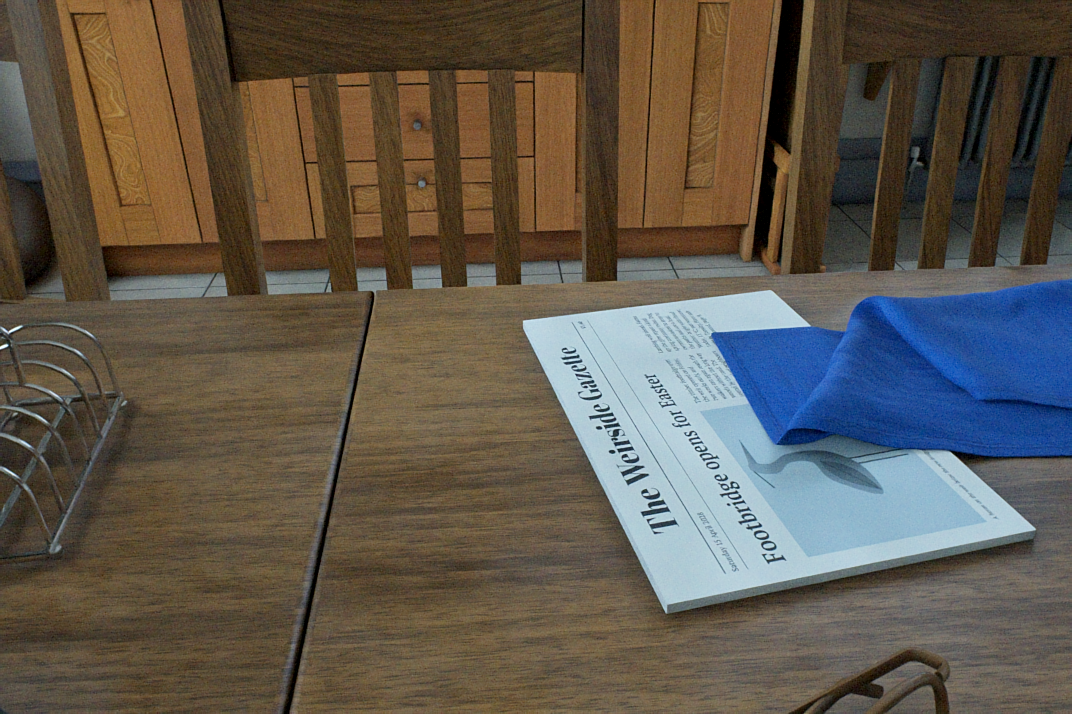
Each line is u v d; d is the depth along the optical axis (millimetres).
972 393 551
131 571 433
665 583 416
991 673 377
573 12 865
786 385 566
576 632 398
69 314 674
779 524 452
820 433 512
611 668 380
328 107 895
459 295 700
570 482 492
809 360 593
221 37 835
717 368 588
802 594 418
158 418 550
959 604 412
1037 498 478
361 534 456
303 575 430
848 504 465
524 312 673
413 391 576
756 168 2473
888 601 414
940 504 465
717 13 2266
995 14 935
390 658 386
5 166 2766
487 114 2339
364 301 691
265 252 2550
